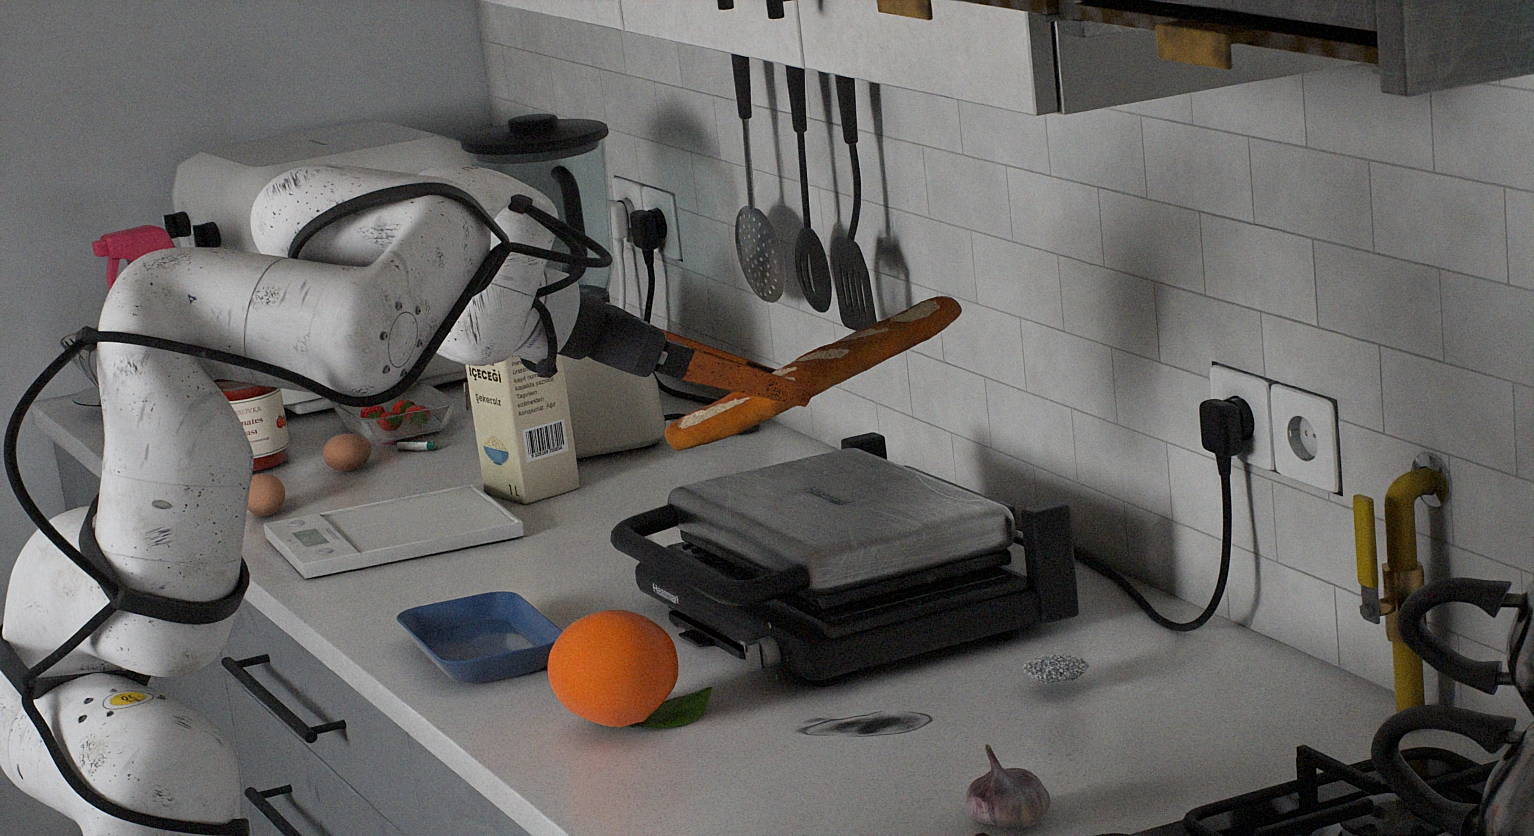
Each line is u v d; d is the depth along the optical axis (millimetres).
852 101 2891
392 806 2732
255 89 3743
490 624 2708
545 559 2905
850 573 2494
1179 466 2581
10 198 3649
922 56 2115
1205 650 2501
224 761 1833
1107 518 2710
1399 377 2273
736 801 2283
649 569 2713
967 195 2803
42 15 3617
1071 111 2006
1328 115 2277
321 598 2853
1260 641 2509
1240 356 2458
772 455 3179
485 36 3826
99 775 1804
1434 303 2214
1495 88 2097
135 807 1803
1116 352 2630
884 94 2904
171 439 1795
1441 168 2170
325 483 3234
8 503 3730
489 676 2579
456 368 3567
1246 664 2461
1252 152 2377
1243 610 2542
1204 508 2560
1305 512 2426
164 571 1803
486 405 3084
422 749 2605
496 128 3233
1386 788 2179
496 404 3070
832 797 2273
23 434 3718
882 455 2807
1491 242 2139
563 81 3627
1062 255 2674
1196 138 2442
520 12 3700
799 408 3241
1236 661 2470
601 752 2405
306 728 2793
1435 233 2194
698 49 3261
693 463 3178
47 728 1840
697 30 2439
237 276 1842
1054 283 2698
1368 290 2282
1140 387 2608
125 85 3676
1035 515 2533
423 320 1868
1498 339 2157
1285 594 2480
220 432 1809
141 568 1802
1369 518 2237
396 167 3488
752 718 2447
